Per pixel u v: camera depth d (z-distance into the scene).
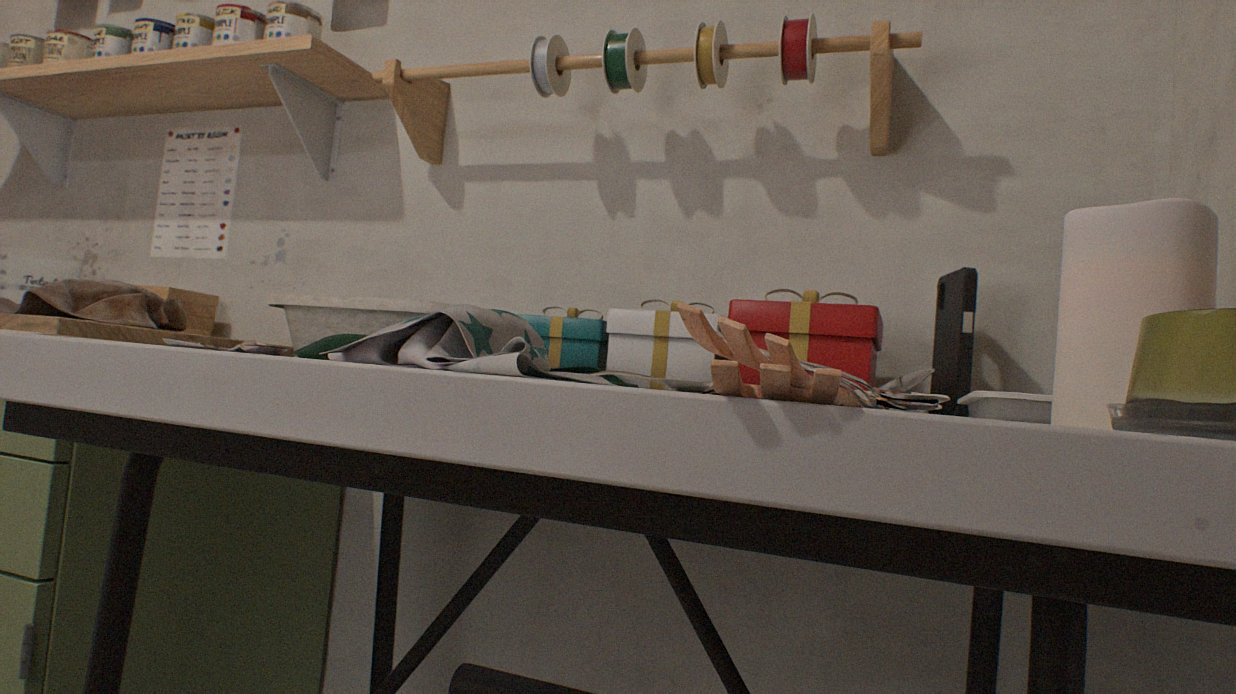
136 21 1.165
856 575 0.867
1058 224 0.827
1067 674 0.372
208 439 0.515
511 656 1.006
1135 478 0.281
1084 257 0.430
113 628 0.592
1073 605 0.378
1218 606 0.316
